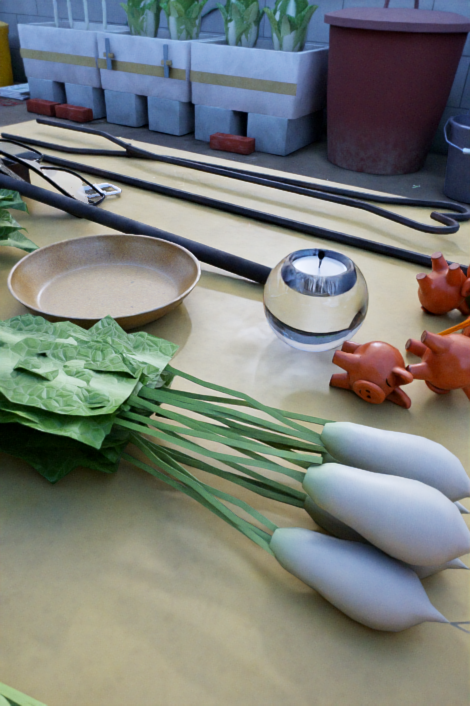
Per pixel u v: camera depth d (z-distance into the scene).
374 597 0.214
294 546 0.232
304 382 0.364
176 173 0.731
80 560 0.250
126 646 0.219
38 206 0.615
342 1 2.413
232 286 0.473
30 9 3.341
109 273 0.477
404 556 0.214
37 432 0.282
